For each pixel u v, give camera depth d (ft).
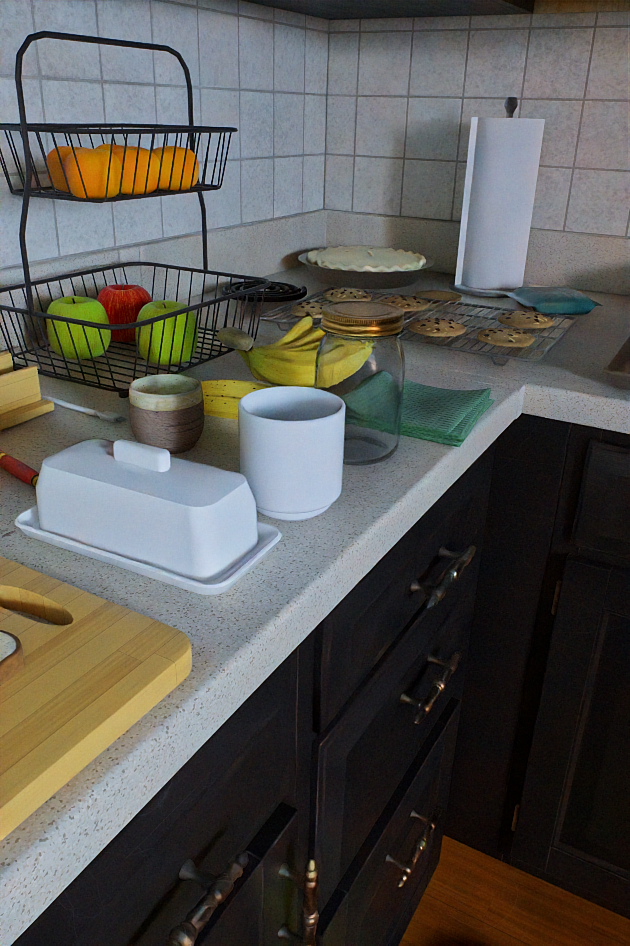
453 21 4.668
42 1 3.166
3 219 3.241
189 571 1.709
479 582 3.678
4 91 3.109
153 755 1.323
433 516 2.627
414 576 2.538
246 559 1.800
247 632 1.588
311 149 5.198
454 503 2.784
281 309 3.961
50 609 1.586
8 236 3.281
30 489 2.149
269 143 4.765
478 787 4.140
